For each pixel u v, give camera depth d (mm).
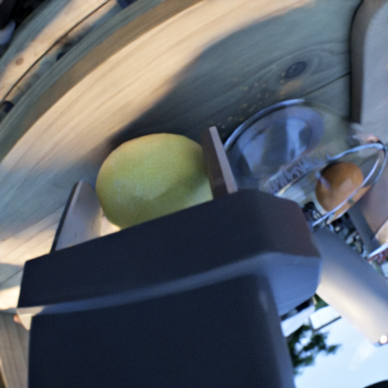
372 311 252
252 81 151
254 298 58
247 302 57
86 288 71
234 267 62
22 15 583
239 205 72
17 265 233
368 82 155
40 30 418
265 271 63
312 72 157
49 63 497
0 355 290
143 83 128
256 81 152
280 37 127
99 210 150
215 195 94
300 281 72
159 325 60
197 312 59
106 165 132
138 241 76
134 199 124
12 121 175
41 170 148
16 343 341
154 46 112
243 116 175
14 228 183
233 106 164
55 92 123
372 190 307
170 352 54
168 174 126
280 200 79
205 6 101
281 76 154
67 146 143
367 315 255
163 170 125
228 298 59
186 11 101
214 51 125
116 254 76
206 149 117
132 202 124
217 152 112
